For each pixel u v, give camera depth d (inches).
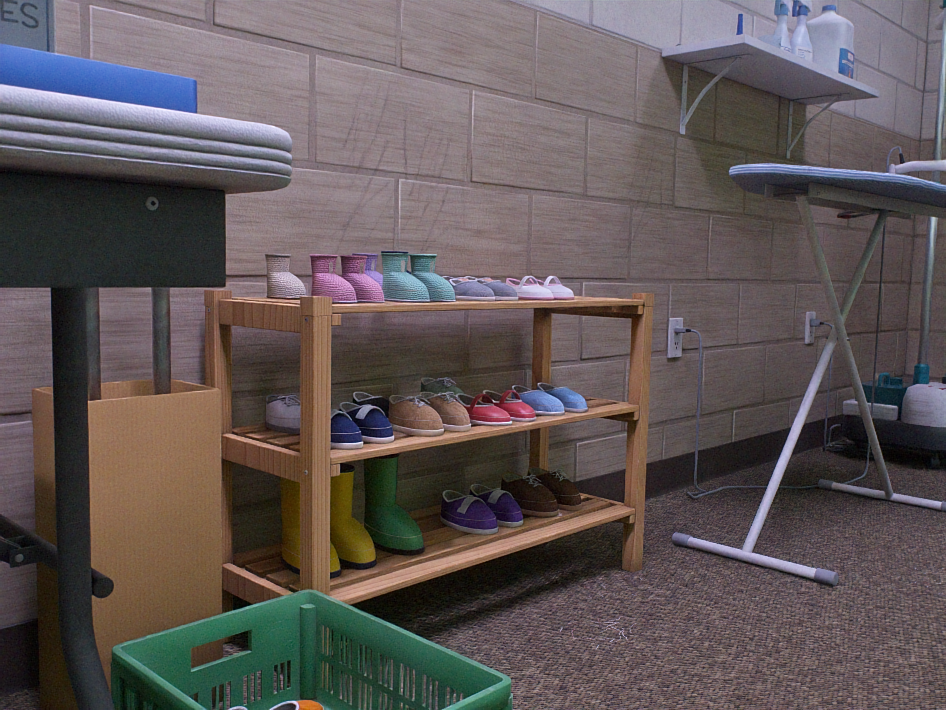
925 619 66.11
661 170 96.03
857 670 57.32
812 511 95.53
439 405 60.60
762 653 59.56
